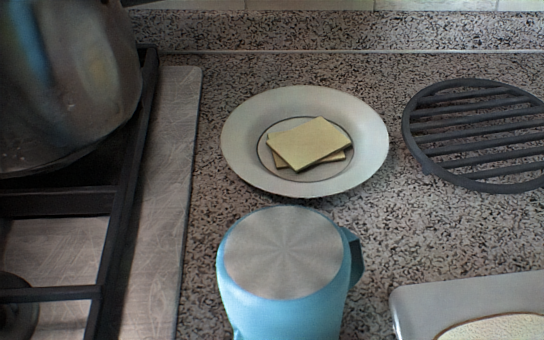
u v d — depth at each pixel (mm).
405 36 781
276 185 591
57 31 473
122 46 550
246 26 745
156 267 532
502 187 614
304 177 621
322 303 406
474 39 797
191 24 734
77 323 489
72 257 532
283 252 422
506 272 564
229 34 750
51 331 483
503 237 593
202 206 591
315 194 585
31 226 552
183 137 646
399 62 780
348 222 591
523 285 544
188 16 728
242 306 402
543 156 678
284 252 423
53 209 551
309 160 625
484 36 795
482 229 598
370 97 726
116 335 485
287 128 670
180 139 644
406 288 533
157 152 628
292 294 400
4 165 518
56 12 465
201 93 708
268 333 415
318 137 650
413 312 516
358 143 655
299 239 431
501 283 544
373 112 675
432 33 783
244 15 737
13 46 456
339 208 602
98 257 534
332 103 685
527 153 654
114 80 548
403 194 622
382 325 516
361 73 758
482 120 690
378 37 778
